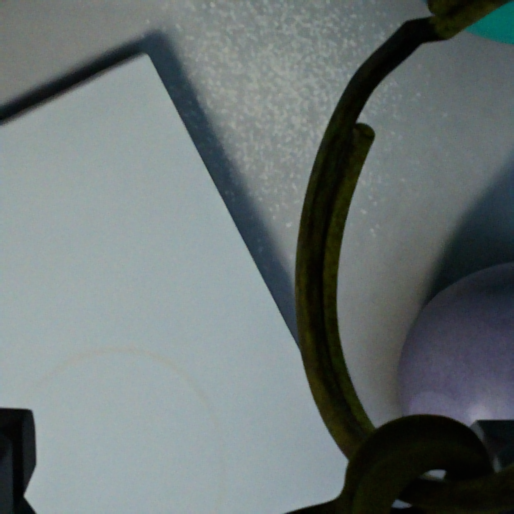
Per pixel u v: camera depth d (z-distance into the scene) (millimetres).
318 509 90
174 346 313
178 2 334
